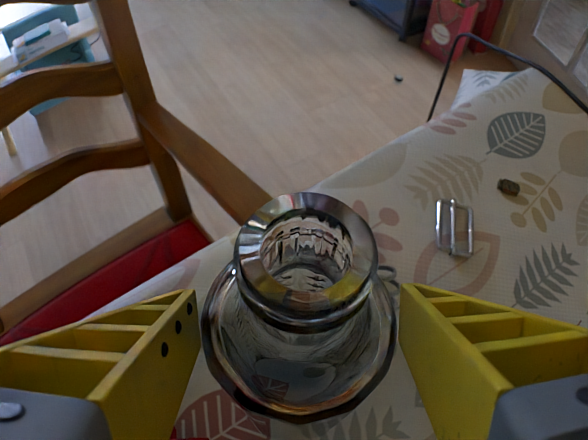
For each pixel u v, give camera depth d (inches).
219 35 63.71
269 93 56.74
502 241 10.66
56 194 47.57
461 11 53.36
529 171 11.90
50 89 16.14
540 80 14.19
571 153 12.39
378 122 54.54
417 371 3.88
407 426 8.31
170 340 3.58
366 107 55.90
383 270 10.13
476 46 62.43
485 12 57.31
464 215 11.00
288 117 54.47
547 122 13.00
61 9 52.86
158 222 25.98
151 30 64.71
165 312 3.79
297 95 56.66
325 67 59.96
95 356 2.79
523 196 11.43
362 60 61.17
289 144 52.10
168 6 68.69
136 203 47.18
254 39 63.19
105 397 2.22
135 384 2.69
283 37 63.60
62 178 19.69
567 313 9.62
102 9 14.67
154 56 60.94
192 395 8.50
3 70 41.60
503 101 13.40
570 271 10.25
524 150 12.31
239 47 62.05
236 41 62.87
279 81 58.07
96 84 17.34
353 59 61.20
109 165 20.98
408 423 8.35
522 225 10.94
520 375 2.79
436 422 3.23
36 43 41.61
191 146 18.54
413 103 56.74
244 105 55.44
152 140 20.88
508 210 11.16
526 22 56.46
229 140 52.22
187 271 9.99
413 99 57.16
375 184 11.37
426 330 3.62
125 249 24.94
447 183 11.48
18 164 49.93
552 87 14.02
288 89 57.24
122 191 47.98
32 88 15.56
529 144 12.45
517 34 59.39
